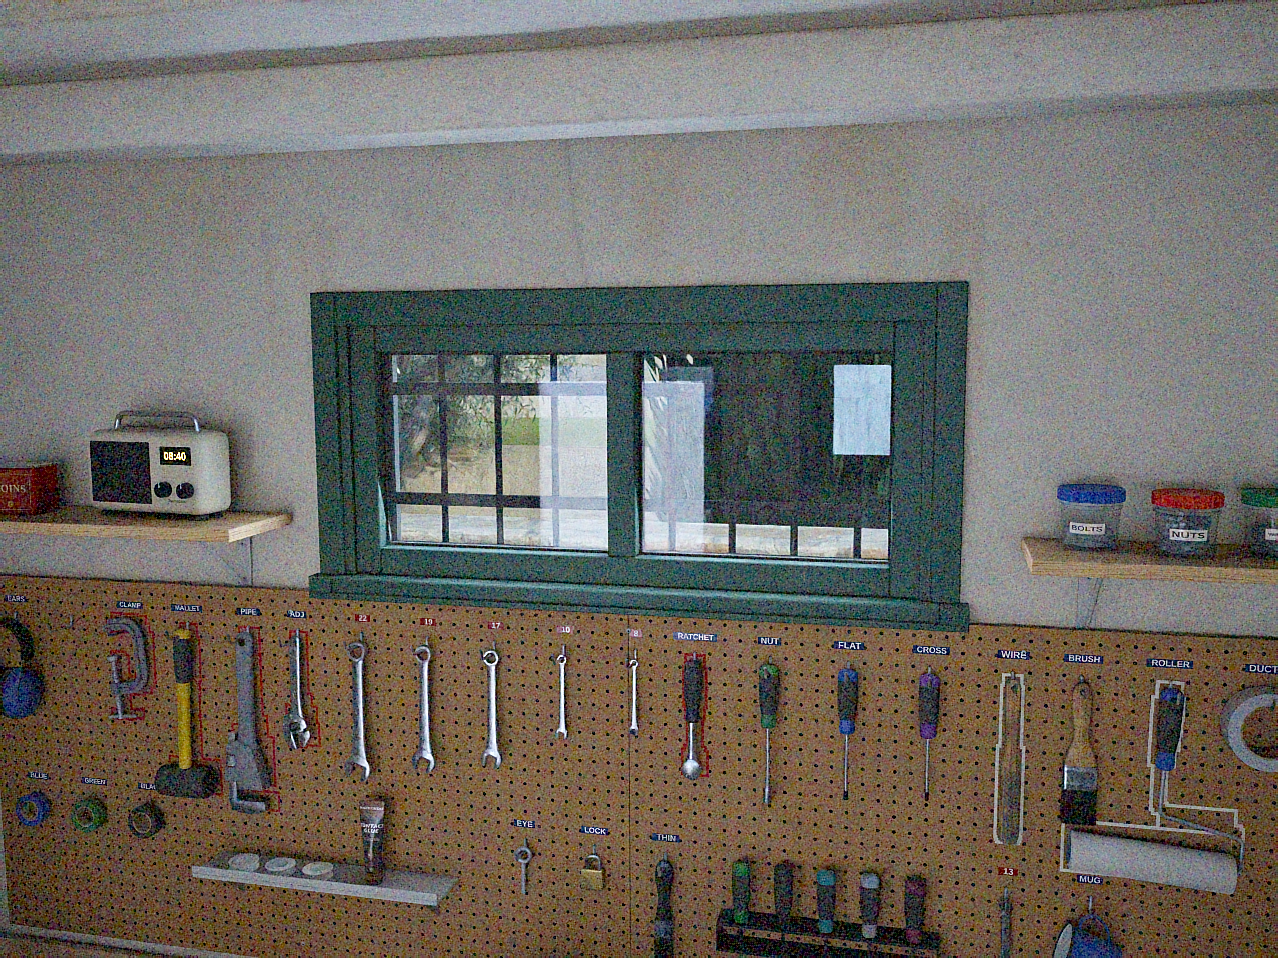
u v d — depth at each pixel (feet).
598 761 6.663
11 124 5.697
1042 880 6.133
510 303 6.514
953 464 6.033
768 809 6.451
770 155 6.141
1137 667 5.900
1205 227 5.680
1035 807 6.100
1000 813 6.081
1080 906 6.100
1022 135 5.833
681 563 6.520
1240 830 5.867
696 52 4.867
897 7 4.451
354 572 6.976
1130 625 5.967
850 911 6.403
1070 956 5.874
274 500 7.075
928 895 6.288
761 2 4.374
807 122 5.016
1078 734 5.934
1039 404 5.955
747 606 6.322
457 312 6.595
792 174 6.124
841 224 6.092
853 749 6.299
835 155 6.061
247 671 7.047
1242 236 5.645
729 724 6.451
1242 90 4.417
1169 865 5.784
